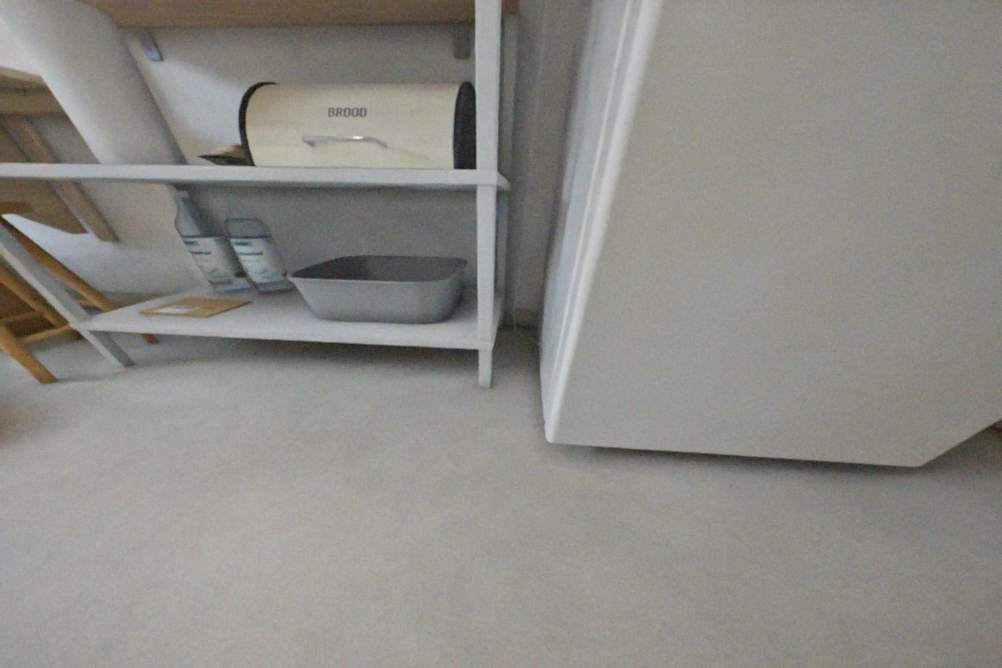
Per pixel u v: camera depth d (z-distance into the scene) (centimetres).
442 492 45.5
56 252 103.0
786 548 39.0
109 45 43.7
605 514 42.8
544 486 46.8
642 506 44.0
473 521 41.5
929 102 21.3
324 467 49.3
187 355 82.2
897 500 45.7
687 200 26.3
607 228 28.2
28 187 82.8
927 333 32.4
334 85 53.3
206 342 89.5
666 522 41.9
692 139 23.6
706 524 41.7
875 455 45.5
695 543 39.4
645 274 30.7
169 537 38.9
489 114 38.8
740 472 49.9
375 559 36.9
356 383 71.4
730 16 19.5
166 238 96.7
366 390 68.9
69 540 38.3
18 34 40.4
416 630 31.0
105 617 31.5
